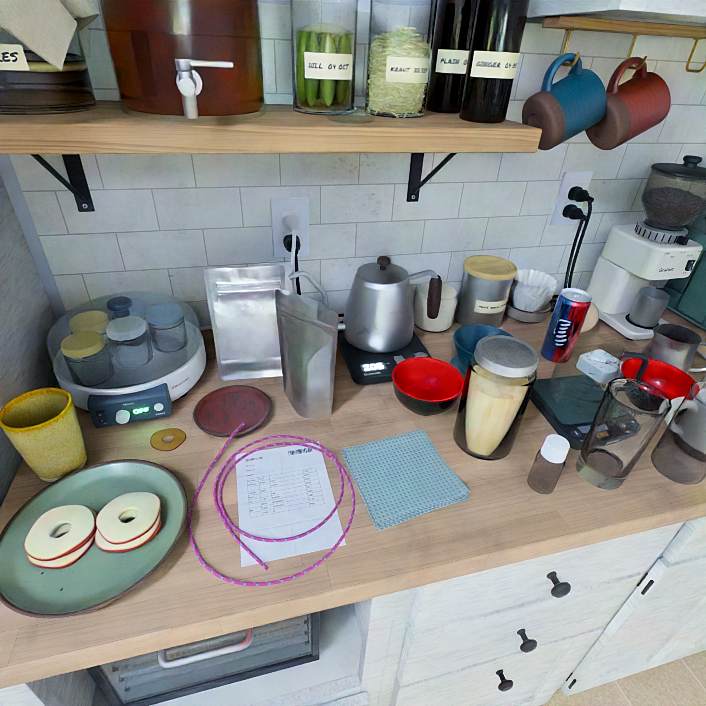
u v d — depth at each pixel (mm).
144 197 783
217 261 879
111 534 520
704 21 838
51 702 576
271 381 812
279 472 639
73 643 449
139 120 539
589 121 688
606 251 1010
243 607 485
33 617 467
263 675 792
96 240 802
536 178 954
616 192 1024
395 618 672
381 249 955
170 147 534
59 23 500
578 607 784
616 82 697
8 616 467
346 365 862
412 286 1026
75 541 510
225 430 692
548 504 614
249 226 857
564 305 830
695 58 895
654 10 536
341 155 828
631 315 1005
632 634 986
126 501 557
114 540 514
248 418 716
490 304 949
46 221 766
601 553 680
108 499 579
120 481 604
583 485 644
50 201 751
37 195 741
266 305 766
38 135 495
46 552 498
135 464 616
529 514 600
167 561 524
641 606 869
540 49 813
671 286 1085
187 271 875
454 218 957
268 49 710
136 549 525
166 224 817
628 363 817
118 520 535
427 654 729
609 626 938
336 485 625
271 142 558
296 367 703
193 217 822
